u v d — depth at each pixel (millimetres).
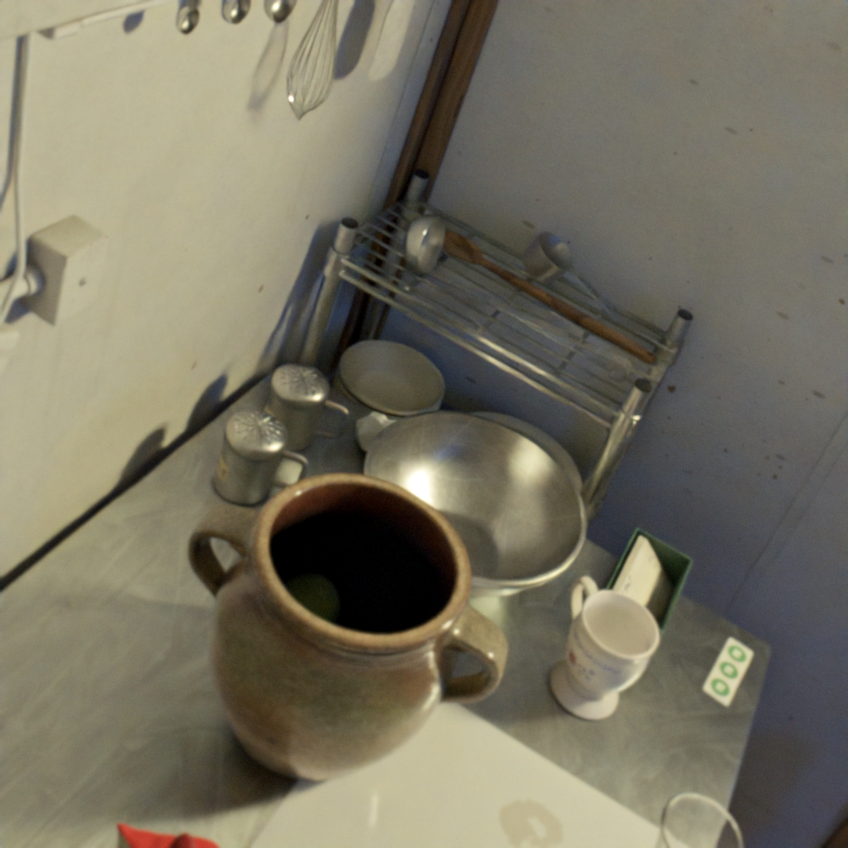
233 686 950
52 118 857
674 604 1308
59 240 905
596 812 1097
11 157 833
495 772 1100
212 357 1356
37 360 996
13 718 979
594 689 1172
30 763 950
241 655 940
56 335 1007
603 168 1572
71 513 1198
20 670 1021
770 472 1616
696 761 1191
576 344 1439
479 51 1580
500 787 1087
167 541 1209
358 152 1483
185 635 1117
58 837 904
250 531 998
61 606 1095
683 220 1550
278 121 1222
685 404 1635
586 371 1436
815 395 1553
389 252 1700
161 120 1003
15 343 882
